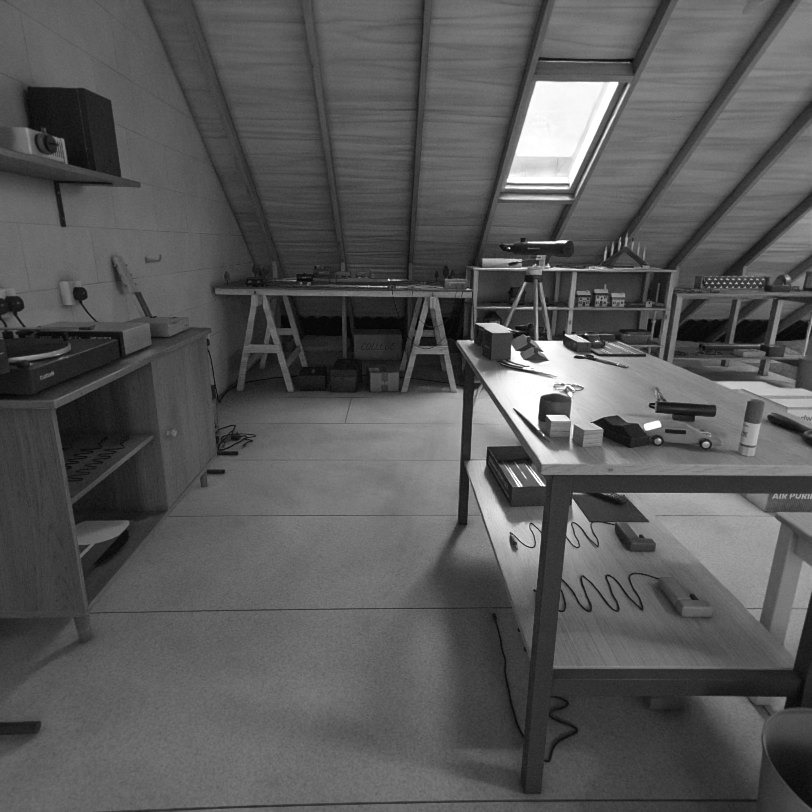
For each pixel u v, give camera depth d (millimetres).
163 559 1933
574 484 952
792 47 3064
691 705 1360
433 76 3190
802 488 967
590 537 1572
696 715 1332
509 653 1513
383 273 5153
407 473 2678
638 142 3671
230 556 1955
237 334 4434
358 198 4165
